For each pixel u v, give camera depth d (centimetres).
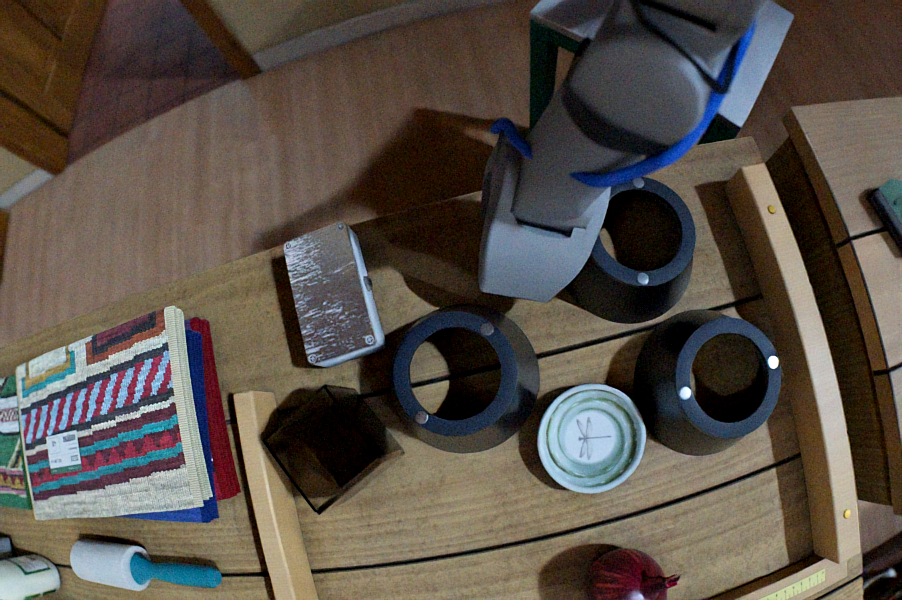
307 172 145.9
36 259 159.2
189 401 41.2
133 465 39.1
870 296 36.8
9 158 144.4
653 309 41.7
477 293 46.2
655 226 45.3
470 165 139.0
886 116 40.2
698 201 45.2
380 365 45.9
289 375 46.9
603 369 43.1
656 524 39.4
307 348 42.1
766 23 55.7
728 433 34.3
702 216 44.9
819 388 35.1
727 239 44.0
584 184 28.9
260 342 48.0
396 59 151.4
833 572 33.2
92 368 42.0
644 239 45.2
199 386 44.1
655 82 19.0
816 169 41.1
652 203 45.8
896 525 97.4
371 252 48.5
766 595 34.1
